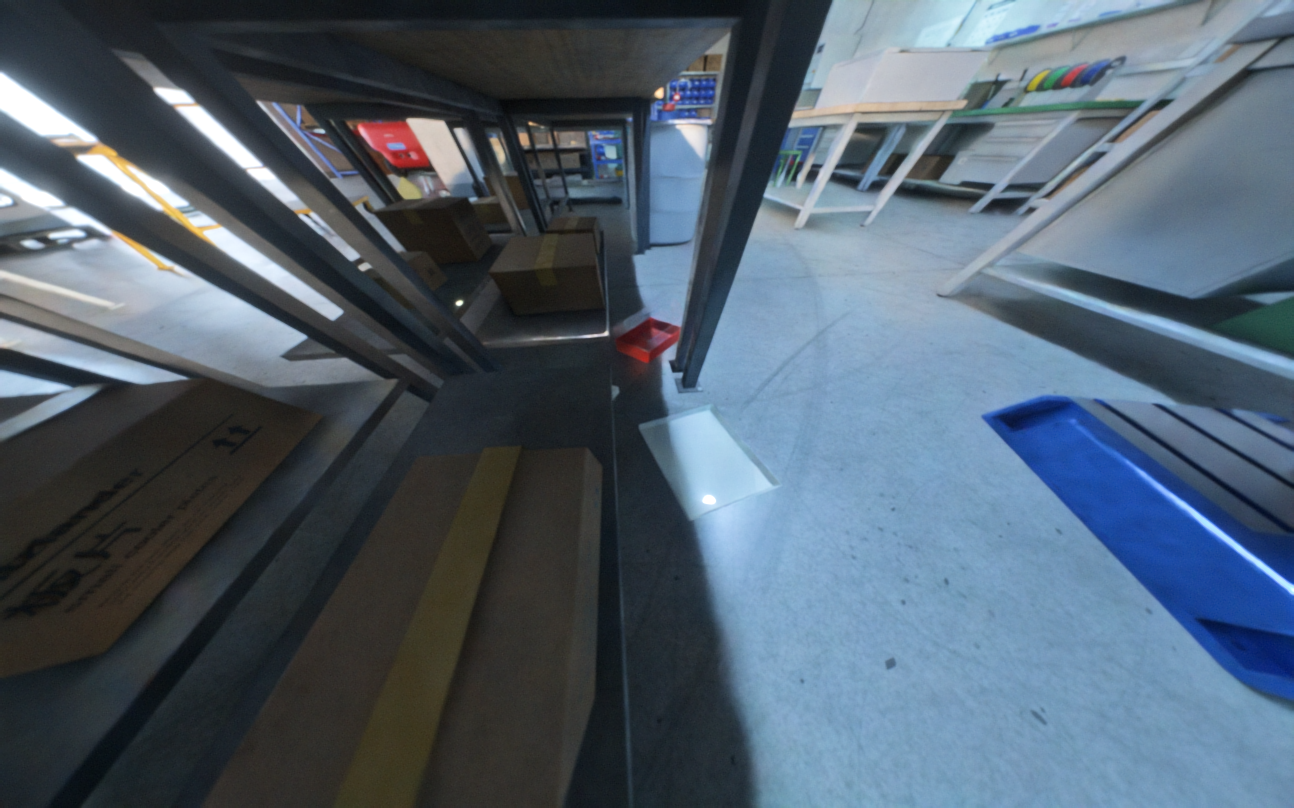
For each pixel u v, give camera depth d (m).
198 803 0.217
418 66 0.579
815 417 0.700
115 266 1.764
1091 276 0.959
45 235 2.146
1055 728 0.330
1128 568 0.445
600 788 0.218
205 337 1.067
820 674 0.368
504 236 1.507
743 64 0.286
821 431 0.667
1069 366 0.828
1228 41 0.584
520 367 0.882
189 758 0.328
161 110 0.233
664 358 0.902
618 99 1.085
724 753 0.322
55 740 0.242
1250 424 0.516
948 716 0.339
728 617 0.413
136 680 0.268
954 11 2.826
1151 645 0.381
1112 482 0.474
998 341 0.933
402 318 0.461
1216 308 0.776
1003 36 2.409
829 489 0.558
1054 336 0.948
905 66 1.353
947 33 2.901
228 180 0.269
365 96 0.608
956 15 2.815
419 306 0.539
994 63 2.592
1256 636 0.367
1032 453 0.582
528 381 0.591
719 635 0.398
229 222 0.377
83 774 0.233
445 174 3.418
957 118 2.364
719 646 0.390
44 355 0.996
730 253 0.391
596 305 0.824
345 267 0.375
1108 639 0.387
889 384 0.786
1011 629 0.396
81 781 0.232
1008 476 0.571
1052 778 0.305
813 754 0.320
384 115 1.068
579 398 0.548
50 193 0.264
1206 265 0.663
